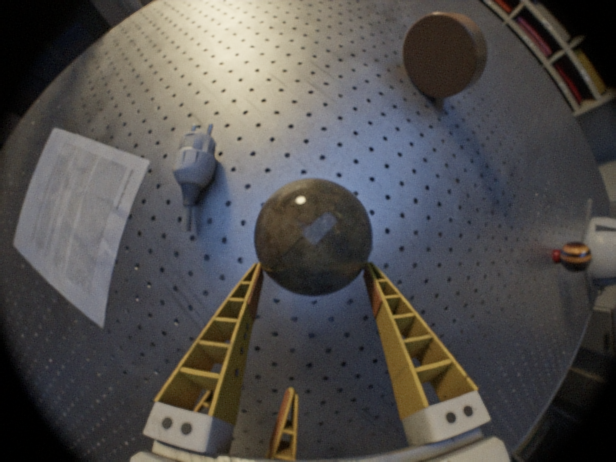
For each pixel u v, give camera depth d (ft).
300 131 0.617
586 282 0.798
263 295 0.561
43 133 0.480
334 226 0.306
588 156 0.976
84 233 0.493
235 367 0.234
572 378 2.373
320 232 0.301
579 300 0.768
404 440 0.555
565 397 2.779
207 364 0.251
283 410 0.259
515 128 0.776
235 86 0.609
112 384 0.450
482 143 0.715
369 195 0.621
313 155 0.613
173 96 0.588
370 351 0.578
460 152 0.688
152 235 0.535
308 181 0.356
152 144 0.557
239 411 0.510
